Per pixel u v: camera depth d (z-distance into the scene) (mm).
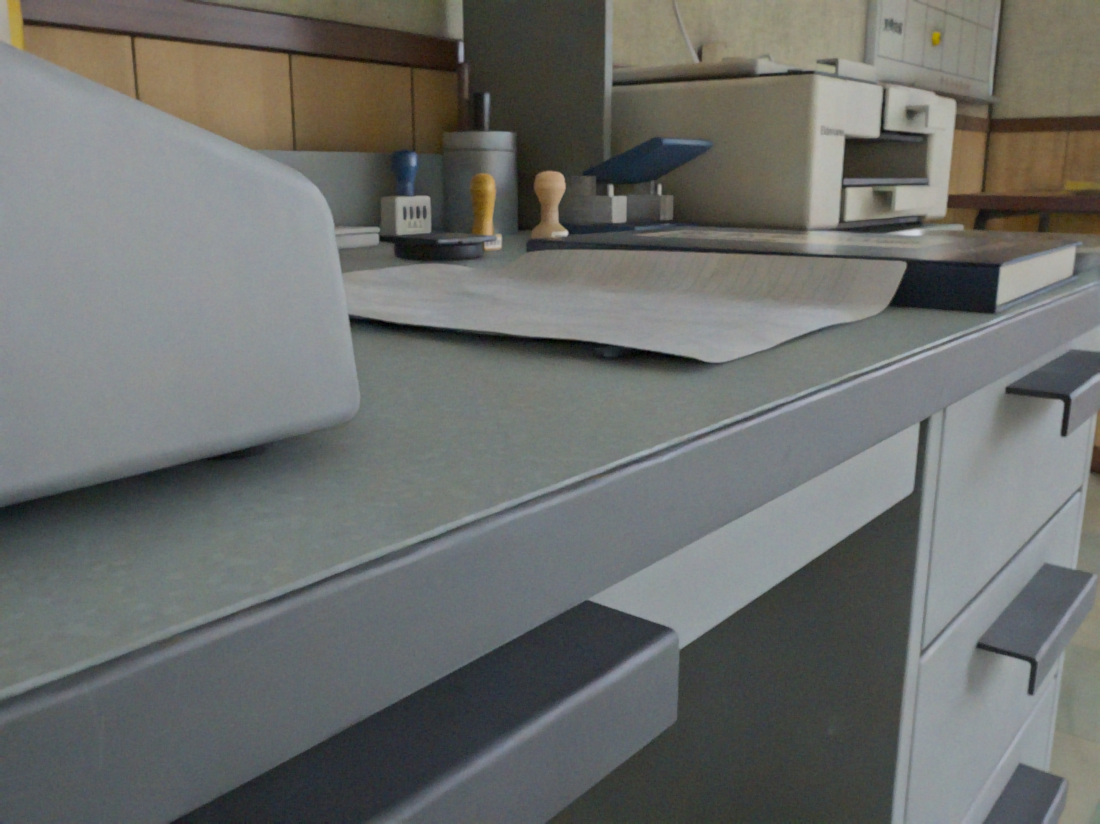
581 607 238
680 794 591
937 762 556
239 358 188
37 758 117
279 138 945
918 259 455
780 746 540
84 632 132
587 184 903
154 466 179
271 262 190
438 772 173
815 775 529
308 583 150
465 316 417
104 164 162
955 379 375
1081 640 1665
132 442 174
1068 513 746
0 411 156
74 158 159
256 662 140
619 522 208
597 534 202
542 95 1037
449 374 302
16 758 115
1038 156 2563
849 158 1225
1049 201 1976
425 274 583
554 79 1023
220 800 165
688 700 574
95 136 161
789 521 349
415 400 267
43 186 156
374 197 1019
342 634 151
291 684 145
